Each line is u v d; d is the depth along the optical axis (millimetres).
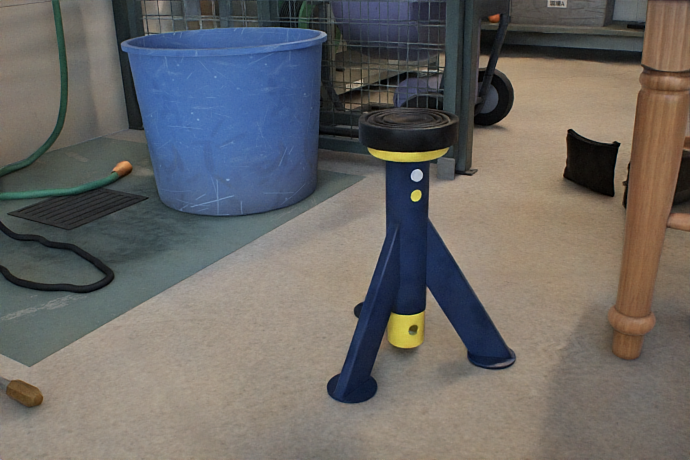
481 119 1999
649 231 768
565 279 1056
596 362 841
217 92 1231
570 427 727
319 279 1074
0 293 1054
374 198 1430
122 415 764
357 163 1676
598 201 1381
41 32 1760
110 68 1982
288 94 1289
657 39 688
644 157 740
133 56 1279
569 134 1479
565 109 2195
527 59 3249
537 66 3042
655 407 753
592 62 3131
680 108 709
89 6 1876
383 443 711
